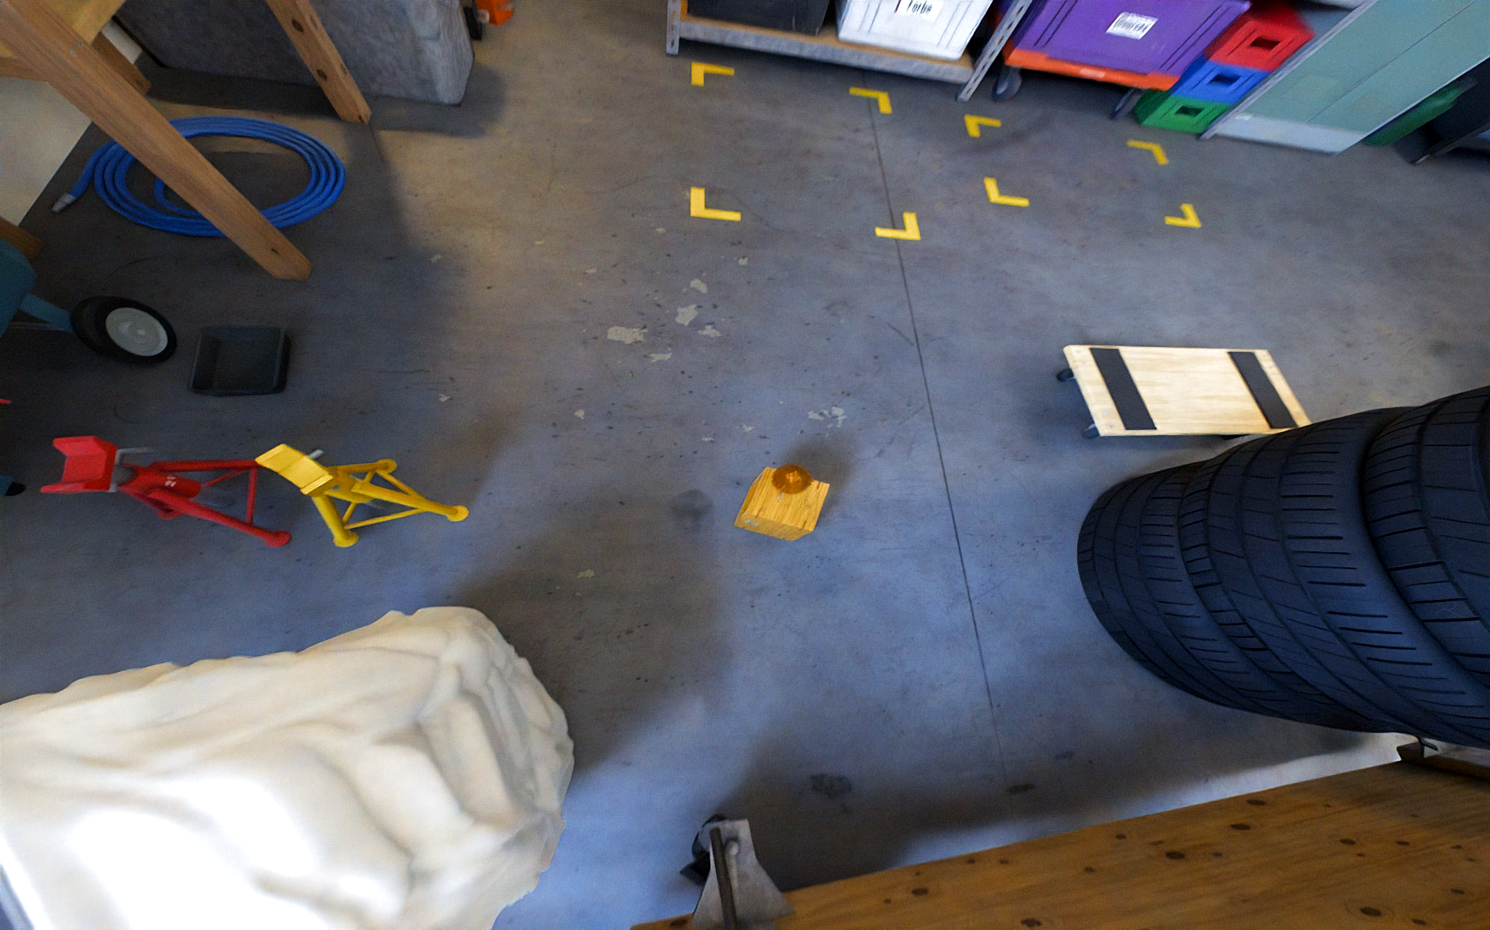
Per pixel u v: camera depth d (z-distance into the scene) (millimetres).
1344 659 650
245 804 348
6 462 814
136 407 879
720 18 1434
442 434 947
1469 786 838
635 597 889
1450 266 1752
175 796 333
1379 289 1628
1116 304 1395
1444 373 1511
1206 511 808
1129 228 1540
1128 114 1802
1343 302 1569
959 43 1518
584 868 732
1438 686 589
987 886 693
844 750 847
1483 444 561
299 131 1155
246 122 1141
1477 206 1954
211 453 869
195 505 711
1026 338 1289
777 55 1597
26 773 303
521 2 1492
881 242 1341
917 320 1253
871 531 1011
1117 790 893
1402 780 875
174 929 312
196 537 816
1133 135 1752
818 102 1535
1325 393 1391
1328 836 737
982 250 1393
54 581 763
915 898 681
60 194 1013
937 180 1481
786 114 1488
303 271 1013
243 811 346
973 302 1309
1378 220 1794
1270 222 1678
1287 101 1699
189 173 764
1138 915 615
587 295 1123
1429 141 2108
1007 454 1138
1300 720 823
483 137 1258
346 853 373
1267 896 627
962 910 650
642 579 903
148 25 1089
